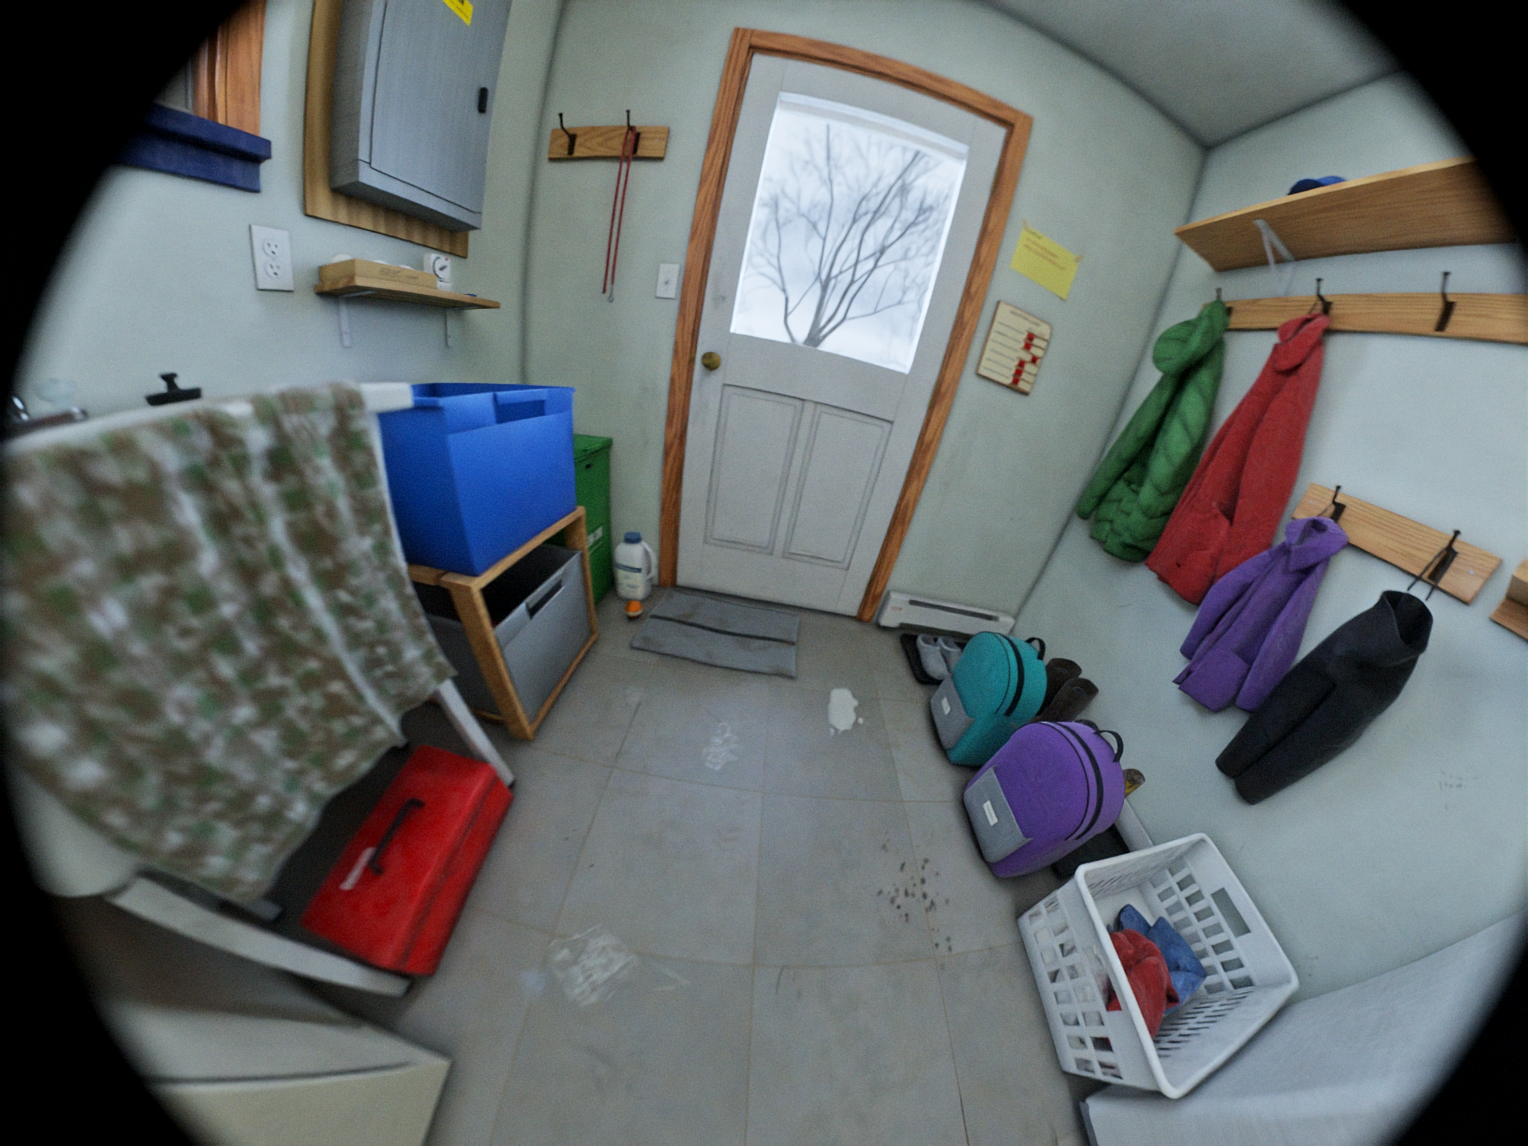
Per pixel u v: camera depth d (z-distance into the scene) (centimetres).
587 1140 22.1
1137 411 91.0
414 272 43.0
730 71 53.3
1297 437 45.6
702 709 103.5
